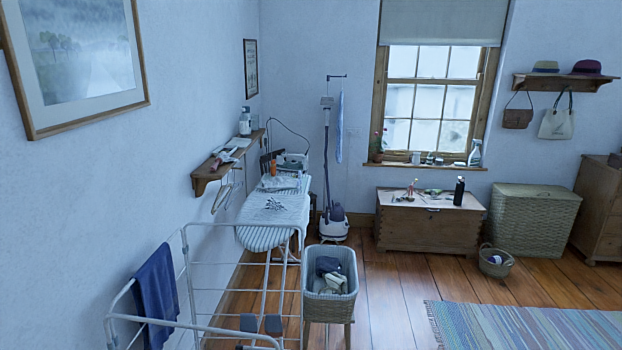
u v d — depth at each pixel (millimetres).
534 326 2419
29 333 885
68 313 1014
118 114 1173
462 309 2567
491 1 2951
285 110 3384
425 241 3178
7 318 822
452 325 2419
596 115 3110
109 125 1156
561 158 3271
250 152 3047
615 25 2859
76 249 1033
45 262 924
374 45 3100
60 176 961
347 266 2167
